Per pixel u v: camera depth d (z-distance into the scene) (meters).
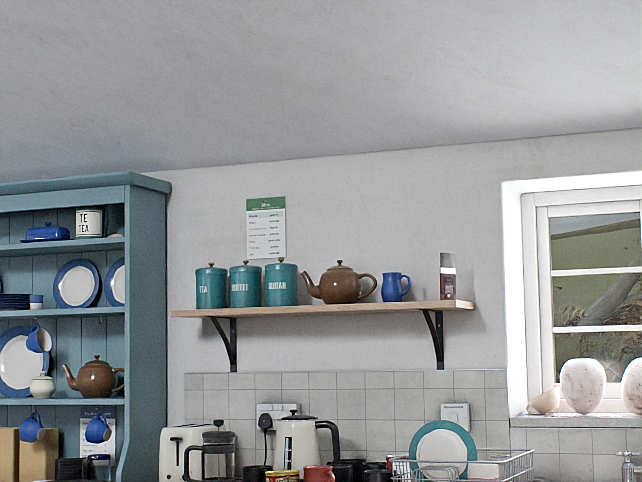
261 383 3.849
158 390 3.933
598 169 3.485
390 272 3.591
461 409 3.545
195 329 3.975
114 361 4.055
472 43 3.248
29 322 4.211
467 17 3.160
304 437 3.519
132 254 3.824
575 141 3.520
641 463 3.353
